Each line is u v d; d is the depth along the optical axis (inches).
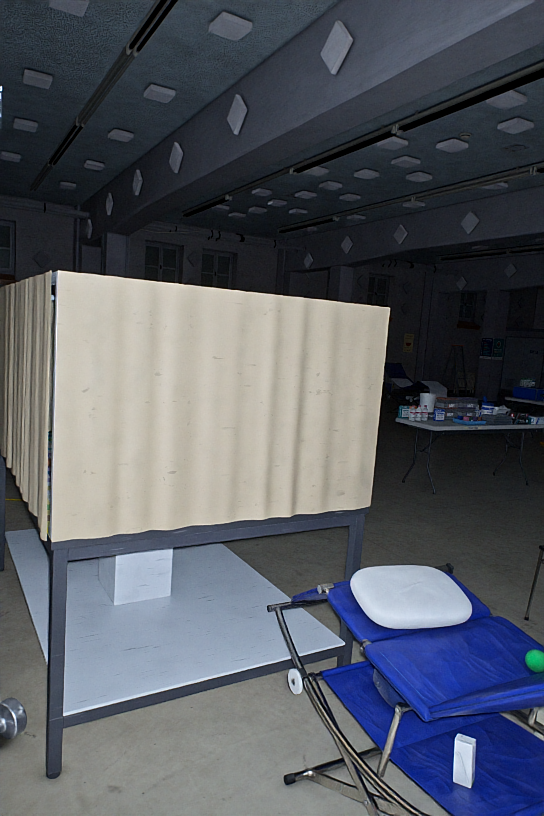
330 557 164.29
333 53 177.77
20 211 512.70
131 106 278.52
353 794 71.22
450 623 72.97
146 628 100.61
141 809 74.16
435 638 71.14
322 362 88.52
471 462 316.59
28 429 85.85
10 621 117.54
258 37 205.14
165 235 577.10
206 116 271.26
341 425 92.32
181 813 73.98
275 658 94.15
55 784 77.16
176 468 78.97
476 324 806.51
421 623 71.31
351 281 551.00
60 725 77.48
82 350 70.96
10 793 75.19
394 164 330.45
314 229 545.90
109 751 83.80
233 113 239.36
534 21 128.73
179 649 94.78
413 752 67.77
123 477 76.01
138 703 82.73
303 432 89.21
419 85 164.15
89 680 84.88
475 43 139.76
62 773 79.12
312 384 88.52
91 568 123.49
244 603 112.52
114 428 74.14
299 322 85.32
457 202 417.51
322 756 85.86
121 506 76.48
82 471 73.07
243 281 624.50
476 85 230.32
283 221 532.51
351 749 67.98
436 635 71.87
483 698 53.15
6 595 128.35
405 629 72.43
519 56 205.37
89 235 483.05
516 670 67.16
